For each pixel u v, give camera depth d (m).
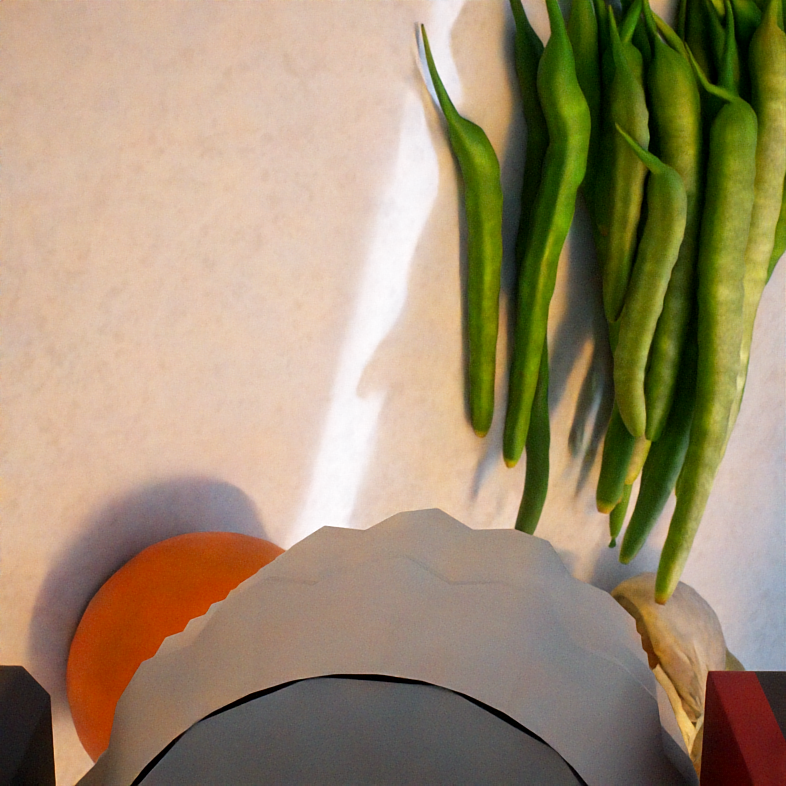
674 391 0.470
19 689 0.137
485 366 0.471
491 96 0.447
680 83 0.443
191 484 0.440
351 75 0.420
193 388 0.429
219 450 0.441
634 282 0.452
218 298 0.423
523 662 0.126
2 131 0.375
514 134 0.456
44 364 0.403
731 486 0.564
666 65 0.443
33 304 0.395
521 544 0.166
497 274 0.461
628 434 0.483
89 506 0.425
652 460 0.513
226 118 0.405
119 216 0.399
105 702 0.411
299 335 0.441
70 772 0.453
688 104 0.446
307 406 0.452
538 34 0.448
